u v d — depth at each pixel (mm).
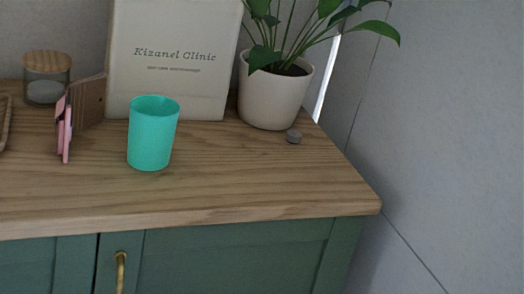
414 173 885
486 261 734
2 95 833
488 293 730
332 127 1159
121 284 682
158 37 834
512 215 696
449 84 815
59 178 696
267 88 899
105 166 741
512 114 702
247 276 815
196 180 753
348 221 826
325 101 1196
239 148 866
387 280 947
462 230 778
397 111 936
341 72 1132
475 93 764
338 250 849
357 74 1069
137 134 723
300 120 1021
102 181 707
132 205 672
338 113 1136
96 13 964
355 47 1082
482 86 752
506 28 718
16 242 639
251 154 855
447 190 810
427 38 869
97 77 808
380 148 981
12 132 777
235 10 855
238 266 798
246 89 926
